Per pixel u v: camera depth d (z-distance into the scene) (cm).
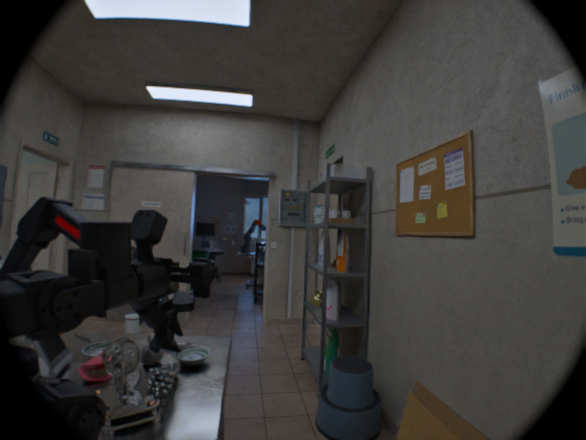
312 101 338.1
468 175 116.9
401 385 157.7
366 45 228.2
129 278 33.8
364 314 208.3
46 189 311.5
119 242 32.2
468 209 116.2
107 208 339.2
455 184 124.8
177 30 213.0
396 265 175.3
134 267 36.6
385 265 189.4
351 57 246.8
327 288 224.2
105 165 341.7
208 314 397.8
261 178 381.6
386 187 193.9
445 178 131.9
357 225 212.0
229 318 385.1
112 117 346.6
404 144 172.9
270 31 216.1
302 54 246.0
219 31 216.0
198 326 344.1
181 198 352.2
